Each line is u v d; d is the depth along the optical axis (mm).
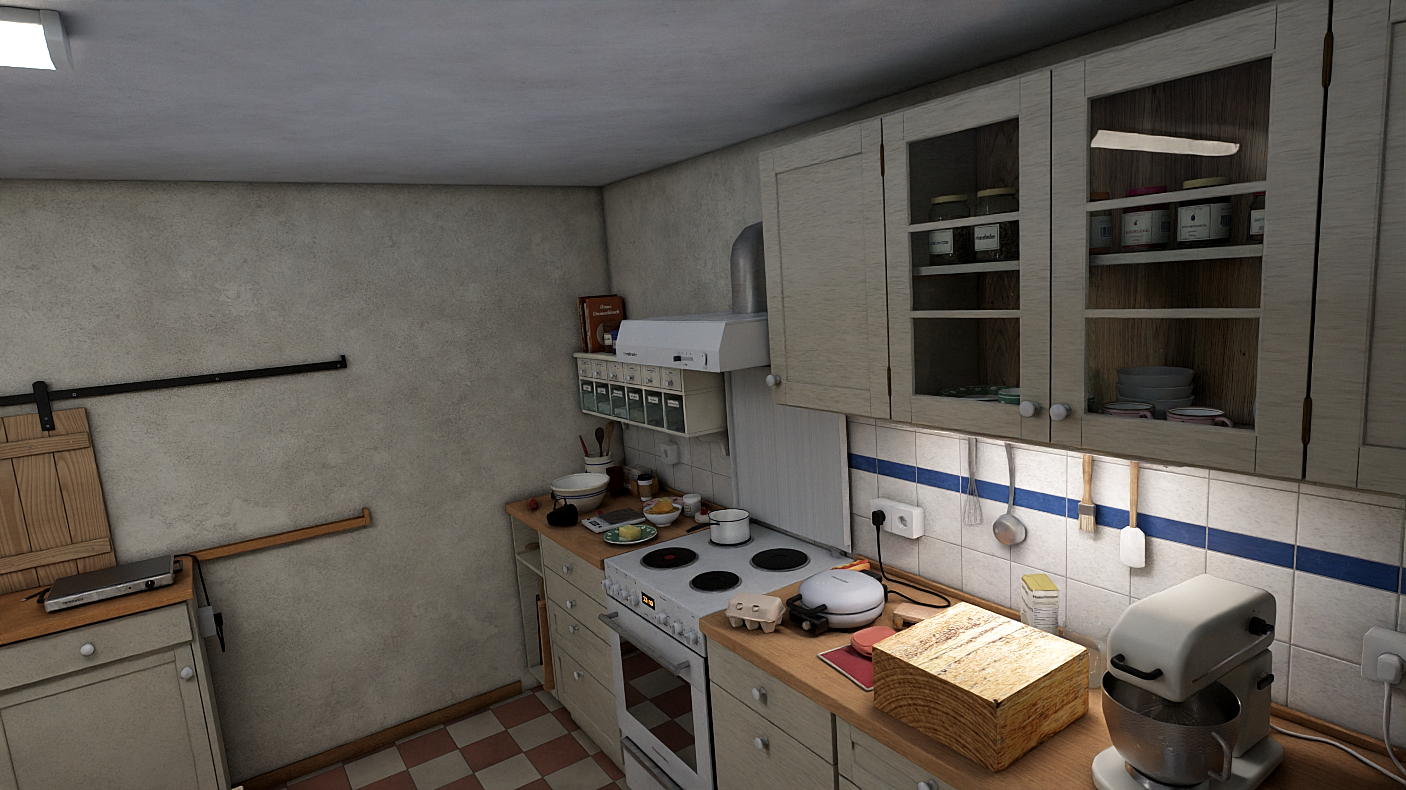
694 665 2142
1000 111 1426
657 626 2338
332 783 2908
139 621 2284
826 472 2435
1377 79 982
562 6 1234
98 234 2477
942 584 2128
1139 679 1209
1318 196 1052
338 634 3008
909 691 1506
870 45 1568
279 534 2854
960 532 2053
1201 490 1534
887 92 1999
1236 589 1307
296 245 2801
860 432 2312
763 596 2015
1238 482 1476
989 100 1441
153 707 2349
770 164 1986
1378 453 1038
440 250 3094
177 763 2399
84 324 2478
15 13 1090
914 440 2140
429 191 3049
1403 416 1016
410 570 3144
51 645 2171
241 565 2796
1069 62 1326
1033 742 1417
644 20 1326
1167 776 1205
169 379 2604
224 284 2686
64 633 2185
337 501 2961
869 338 1786
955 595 2079
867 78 1837
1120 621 1253
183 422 2655
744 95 1923
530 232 3302
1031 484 1852
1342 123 1018
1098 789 1285
